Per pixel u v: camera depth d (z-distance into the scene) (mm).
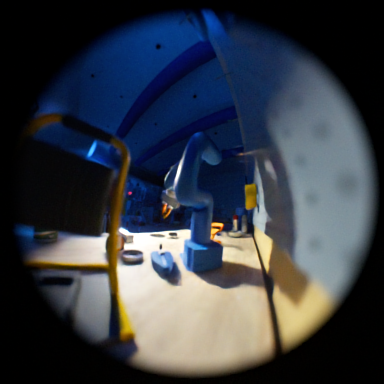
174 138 7801
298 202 64
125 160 143
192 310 88
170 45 1620
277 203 129
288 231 82
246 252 347
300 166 55
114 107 4857
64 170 59
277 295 83
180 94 4747
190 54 1770
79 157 77
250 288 129
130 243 345
